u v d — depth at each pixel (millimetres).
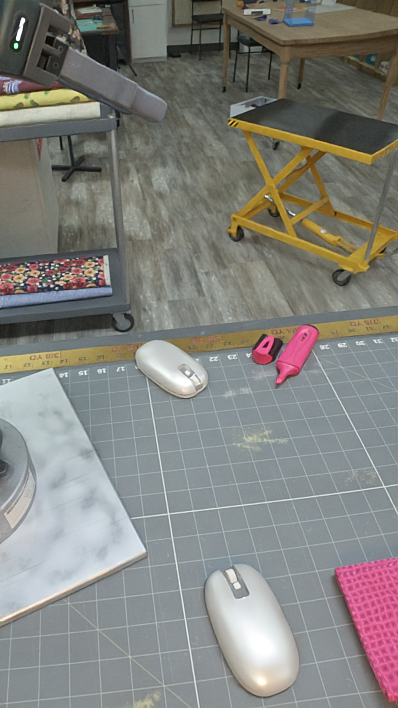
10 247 2336
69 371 651
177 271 2472
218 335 688
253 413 582
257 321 707
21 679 389
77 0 5264
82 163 3570
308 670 383
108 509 485
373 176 3196
